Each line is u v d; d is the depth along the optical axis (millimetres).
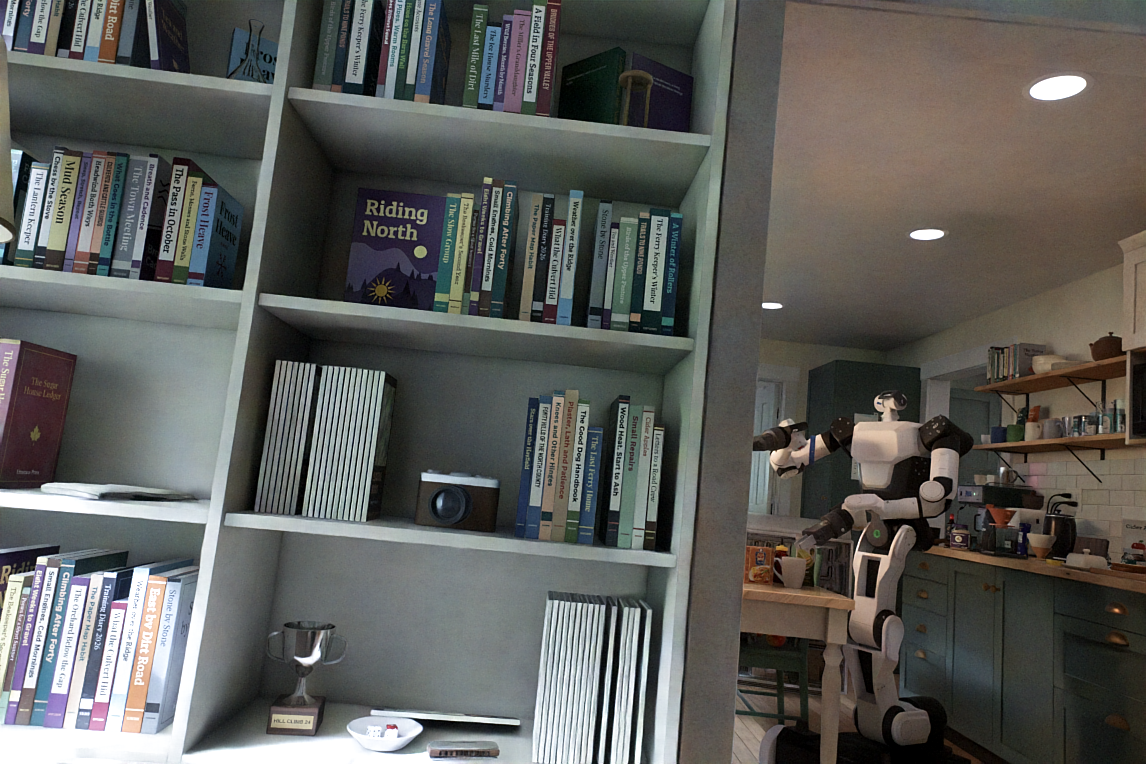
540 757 1186
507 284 1289
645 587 1430
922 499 2832
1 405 1208
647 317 1251
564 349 1304
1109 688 2850
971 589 3758
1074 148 2767
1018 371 4260
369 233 1367
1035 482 4322
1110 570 2886
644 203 1511
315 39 1328
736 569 1431
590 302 1247
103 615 1178
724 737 1396
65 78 1244
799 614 2716
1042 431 4010
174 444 1427
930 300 4802
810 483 6032
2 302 1401
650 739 1238
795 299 5073
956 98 2509
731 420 1463
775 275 4588
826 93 2546
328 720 1288
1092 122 2586
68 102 1330
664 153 1282
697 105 1423
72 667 1167
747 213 1511
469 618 1411
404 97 1289
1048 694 3149
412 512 1429
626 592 1427
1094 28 1599
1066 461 4094
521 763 1176
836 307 5174
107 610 1179
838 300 4999
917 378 5746
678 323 1377
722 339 1480
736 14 1574
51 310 1435
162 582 1187
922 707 3099
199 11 1524
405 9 1307
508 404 1459
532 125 1233
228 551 1174
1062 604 3115
